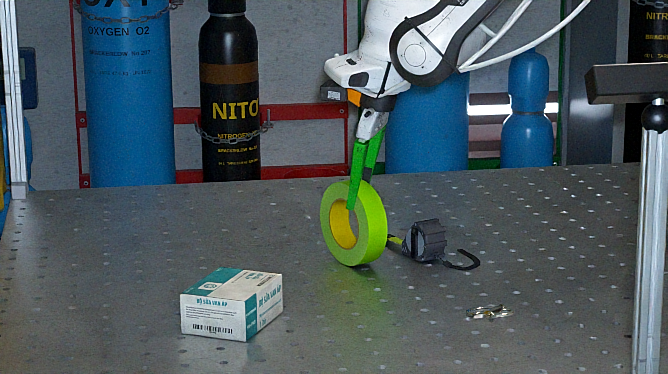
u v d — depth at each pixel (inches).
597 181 108.93
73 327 79.46
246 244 94.17
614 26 136.76
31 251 93.15
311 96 152.62
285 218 100.01
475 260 90.09
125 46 138.54
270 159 153.81
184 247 93.66
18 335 78.34
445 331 78.30
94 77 140.35
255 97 145.47
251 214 101.07
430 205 102.88
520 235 95.53
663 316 80.24
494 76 154.57
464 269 88.42
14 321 80.48
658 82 48.48
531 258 90.69
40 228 98.21
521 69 148.46
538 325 79.06
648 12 145.03
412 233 90.09
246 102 144.49
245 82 143.95
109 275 88.22
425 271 88.37
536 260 90.28
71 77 148.94
